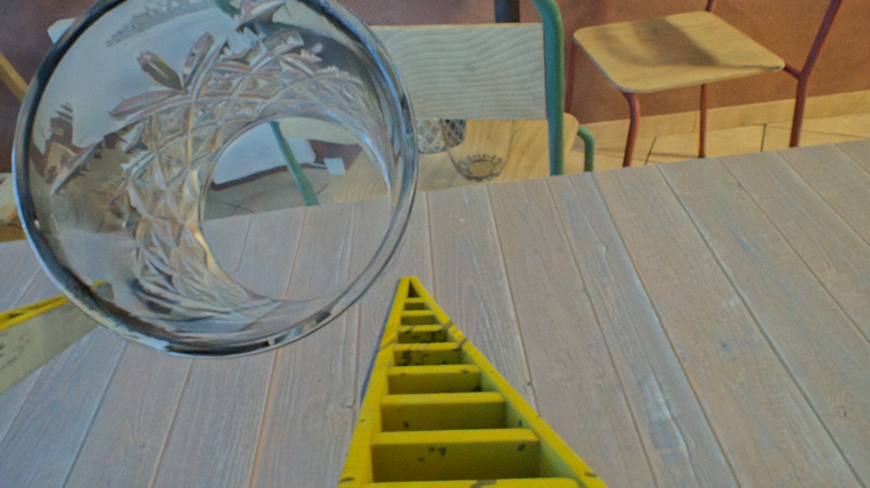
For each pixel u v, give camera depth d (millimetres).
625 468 277
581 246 402
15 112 1761
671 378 313
